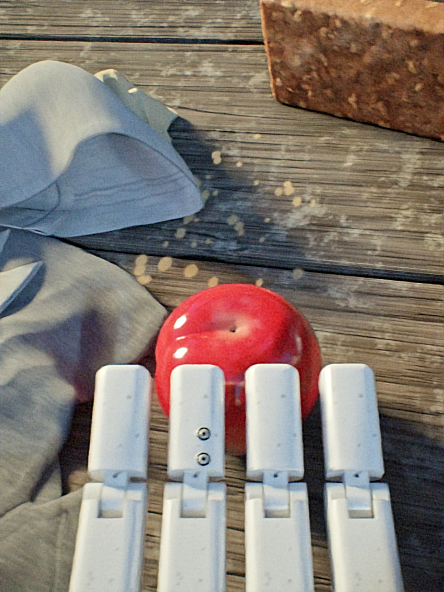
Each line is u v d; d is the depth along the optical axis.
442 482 0.263
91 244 0.367
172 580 0.175
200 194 0.359
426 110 0.361
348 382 0.202
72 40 0.489
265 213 0.360
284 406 0.199
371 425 0.196
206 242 0.351
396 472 0.268
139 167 0.360
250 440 0.197
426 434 0.275
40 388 0.290
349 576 0.174
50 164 0.355
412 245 0.334
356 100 0.379
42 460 0.287
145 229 0.365
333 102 0.389
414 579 0.245
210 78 0.435
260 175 0.377
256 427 0.197
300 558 0.177
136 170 0.364
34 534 0.269
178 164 0.351
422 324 0.305
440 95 0.350
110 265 0.335
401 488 0.264
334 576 0.178
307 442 0.280
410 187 0.356
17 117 0.356
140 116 0.376
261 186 0.372
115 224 0.366
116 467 0.193
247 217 0.360
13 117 0.356
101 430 0.198
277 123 0.400
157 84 0.439
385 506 0.185
